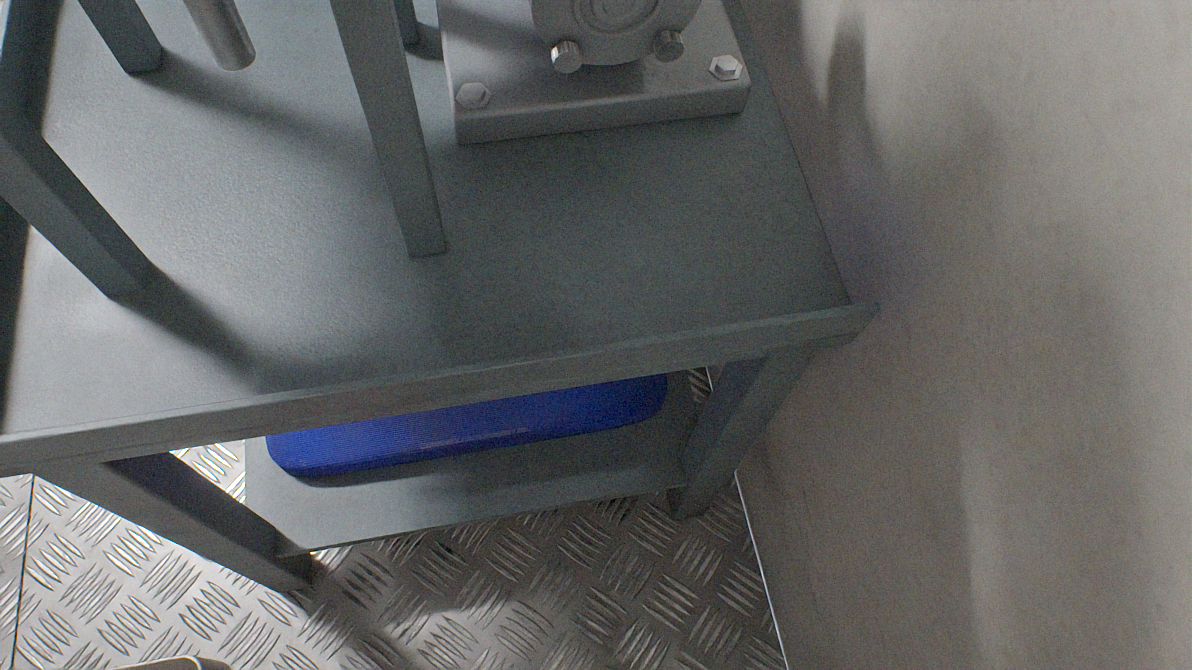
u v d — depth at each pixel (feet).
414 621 3.035
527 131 1.835
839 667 2.494
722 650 3.043
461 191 1.790
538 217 1.770
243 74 1.907
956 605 1.744
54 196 1.344
